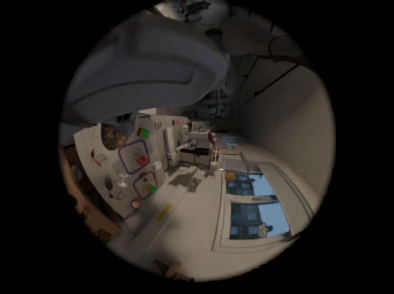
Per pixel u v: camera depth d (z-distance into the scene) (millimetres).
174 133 912
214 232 226
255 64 1112
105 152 188
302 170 304
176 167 927
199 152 475
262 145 1497
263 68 876
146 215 295
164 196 489
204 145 762
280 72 471
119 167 249
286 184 379
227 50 139
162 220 267
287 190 313
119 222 153
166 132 693
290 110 543
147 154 439
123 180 263
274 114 976
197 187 600
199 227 266
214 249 120
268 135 1242
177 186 562
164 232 215
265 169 732
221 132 3502
